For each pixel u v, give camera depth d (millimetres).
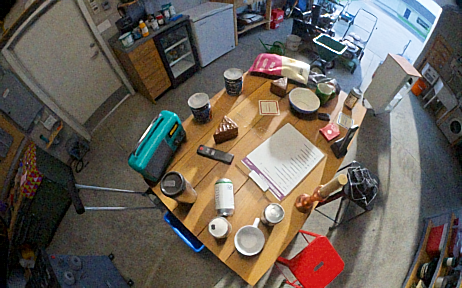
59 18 553
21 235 870
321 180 652
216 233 493
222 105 800
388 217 1428
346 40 2166
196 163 703
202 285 1351
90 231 1535
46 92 1045
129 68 1600
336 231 1445
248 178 672
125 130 1974
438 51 961
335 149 664
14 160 878
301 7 2626
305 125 743
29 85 704
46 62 805
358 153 1705
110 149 1892
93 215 1602
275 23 2579
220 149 719
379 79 1501
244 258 572
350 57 2092
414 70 1074
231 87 764
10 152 771
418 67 1730
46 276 556
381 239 1358
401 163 1630
